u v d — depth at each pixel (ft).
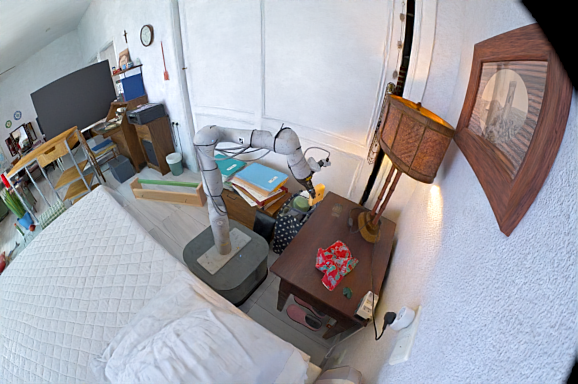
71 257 3.023
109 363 1.693
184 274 2.819
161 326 1.960
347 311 2.279
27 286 2.430
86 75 5.604
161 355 1.377
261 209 4.710
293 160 2.376
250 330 1.496
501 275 0.454
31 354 1.550
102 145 7.444
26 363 1.394
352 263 2.631
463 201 1.140
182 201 6.503
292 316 3.923
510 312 0.297
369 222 3.063
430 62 1.565
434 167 1.522
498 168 0.582
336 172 4.345
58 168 10.521
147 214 6.364
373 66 2.368
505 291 0.384
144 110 5.848
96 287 2.633
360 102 2.996
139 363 1.351
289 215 4.177
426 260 1.582
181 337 1.520
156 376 1.179
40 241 3.305
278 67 3.478
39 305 2.219
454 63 1.271
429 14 0.950
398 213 3.733
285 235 4.600
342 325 2.766
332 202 3.713
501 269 0.468
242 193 4.817
